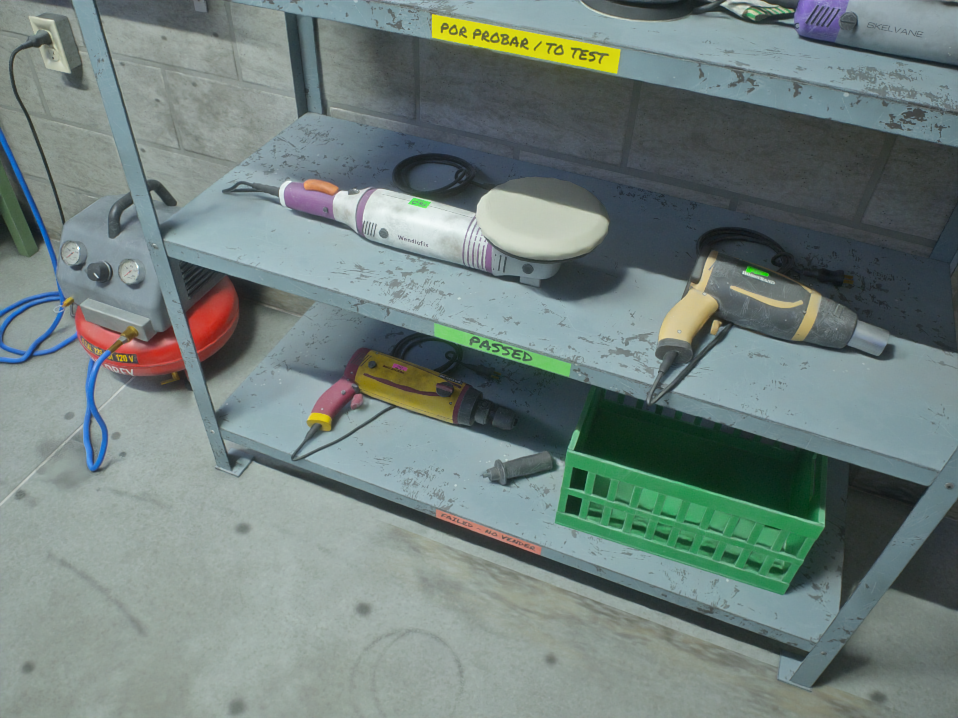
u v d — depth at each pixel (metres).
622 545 1.325
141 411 1.689
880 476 1.567
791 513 1.352
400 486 1.398
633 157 1.329
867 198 1.220
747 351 1.045
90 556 1.421
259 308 1.961
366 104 1.467
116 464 1.580
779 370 1.019
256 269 1.141
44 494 1.517
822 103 0.693
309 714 1.230
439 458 1.449
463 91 1.370
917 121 0.672
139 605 1.354
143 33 1.559
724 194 1.309
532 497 1.392
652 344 1.047
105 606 1.349
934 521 0.951
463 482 1.410
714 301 1.040
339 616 1.357
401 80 1.404
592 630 1.356
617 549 1.318
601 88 1.270
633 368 1.011
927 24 0.697
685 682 1.293
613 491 1.241
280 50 1.461
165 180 1.817
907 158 1.155
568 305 1.101
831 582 1.286
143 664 1.276
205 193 1.281
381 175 1.344
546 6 0.797
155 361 1.615
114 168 1.859
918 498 1.568
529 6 0.795
